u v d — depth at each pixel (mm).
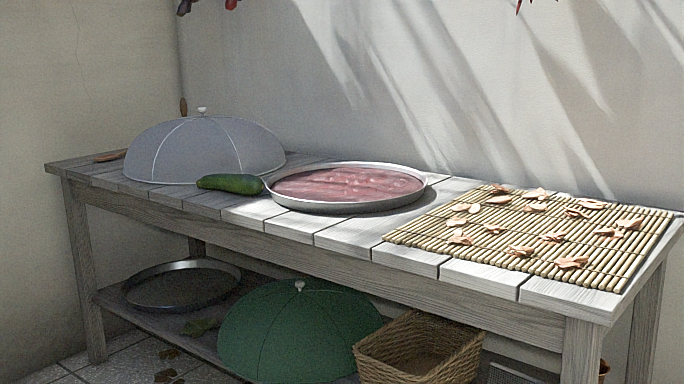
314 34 1763
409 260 1012
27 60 1785
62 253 1959
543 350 1521
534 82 1382
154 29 2097
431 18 1511
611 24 1252
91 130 1973
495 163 1489
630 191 1303
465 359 1355
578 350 888
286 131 1926
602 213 1197
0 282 1821
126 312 1813
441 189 1423
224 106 2091
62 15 1844
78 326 2042
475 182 1478
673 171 1240
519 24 1374
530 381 1285
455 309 1024
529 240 1059
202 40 2086
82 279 1890
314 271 1224
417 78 1576
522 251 964
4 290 1834
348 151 1780
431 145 1595
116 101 2027
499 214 1208
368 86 1682
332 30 1718
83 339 2064
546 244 1037
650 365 1268
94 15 1922
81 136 1950
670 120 1223
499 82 1436
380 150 1705
